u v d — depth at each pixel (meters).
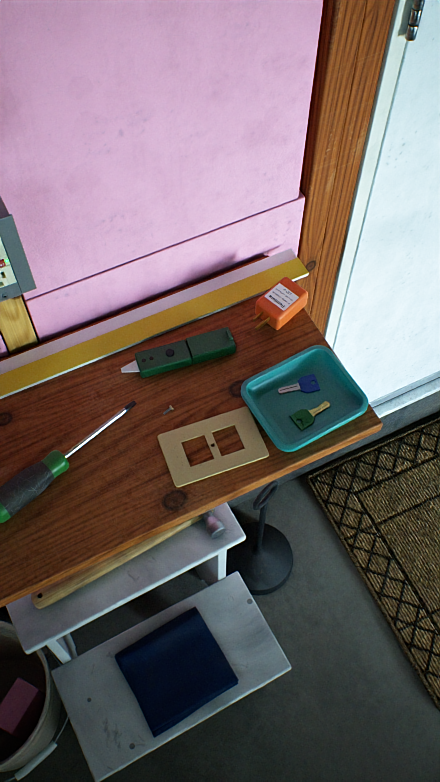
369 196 1.068
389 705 1.629
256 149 0.887
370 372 1.570
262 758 1.577
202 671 1.417
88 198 0.828
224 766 1.569
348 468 1.894
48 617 1.224
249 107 0.830
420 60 0.892
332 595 1.744
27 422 0.925
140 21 0.687
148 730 1.372
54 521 0.862
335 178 0.998
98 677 1.417
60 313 0.962
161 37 0.710
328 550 1.797
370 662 1.672
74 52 0.681
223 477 0.890
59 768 1.567
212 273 1.042
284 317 0.978
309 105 0.870
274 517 1.837
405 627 1.702
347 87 0.871
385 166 1.026
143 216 0.890
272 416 0.927
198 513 0.880
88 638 1.695
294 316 1.005
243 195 0.942
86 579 1.233
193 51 0.738
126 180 0.832
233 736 1.597
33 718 1.533
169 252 0.964
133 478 0.889
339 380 0.946
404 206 1.126
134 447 0.909
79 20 0.659
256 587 1.720
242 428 0.919
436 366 1.717
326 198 1.021
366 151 0.982
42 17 0.642
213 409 0.935
